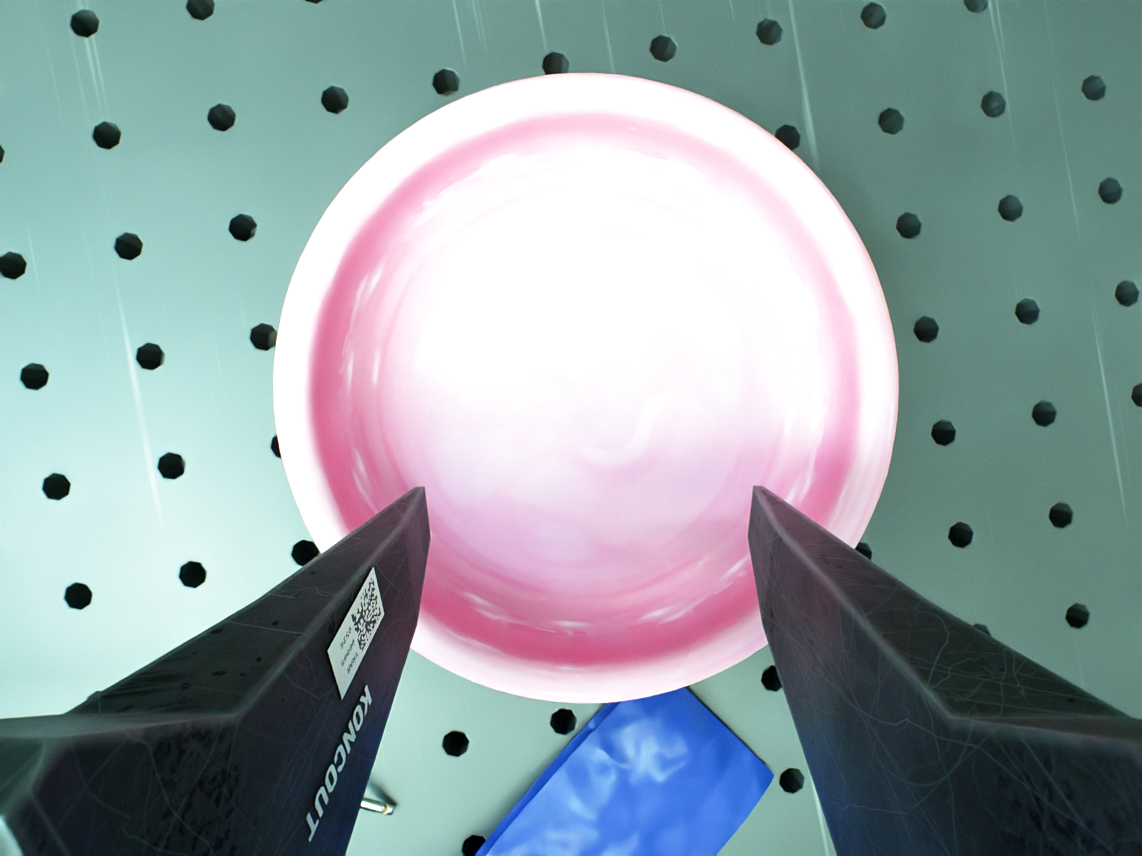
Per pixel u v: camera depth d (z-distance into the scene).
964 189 0.186
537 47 0.179
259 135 0.176
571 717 0.190
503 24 0.179
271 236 0.176
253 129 0.176
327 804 0.092
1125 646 0.190
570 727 0.185
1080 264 0.188
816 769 0.101
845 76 0.184
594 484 0.173
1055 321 0.188
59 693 0.175
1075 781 0.055
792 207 0.156
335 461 0.155
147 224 0.175
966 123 0.186
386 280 0.166
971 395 0.187
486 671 0.150
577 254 0.172
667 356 0.174
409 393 0.170
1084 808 0.054
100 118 0.174
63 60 0.173
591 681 0.152
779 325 0.174
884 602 0.089
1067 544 0.189
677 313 0.174
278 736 0.079
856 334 0.157
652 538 0.174
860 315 0.155
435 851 0.181
